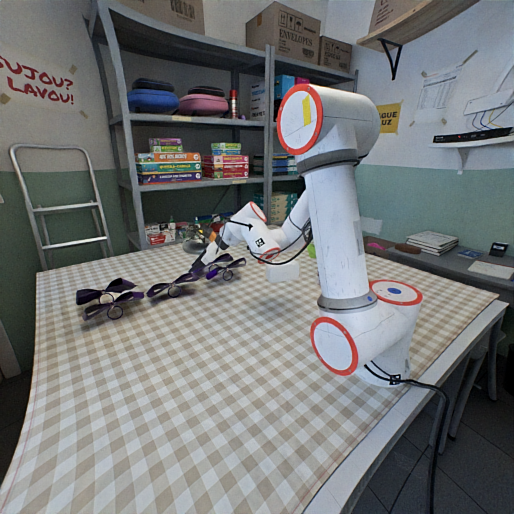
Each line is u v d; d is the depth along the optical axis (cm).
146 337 78.4
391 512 112.6
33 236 159.3
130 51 159.5
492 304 95.4
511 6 161.3
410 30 174.0
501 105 159.1
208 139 204.6
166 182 158.4
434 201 194.2
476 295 100.5
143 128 176.8
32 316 171.2
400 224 218.7
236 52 165.8
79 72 150.7
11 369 173.9
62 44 145.9
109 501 42.9
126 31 138.8
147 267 125.1
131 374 65.2
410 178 204.6
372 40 179.5
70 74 149.0
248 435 51.1
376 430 52.1
